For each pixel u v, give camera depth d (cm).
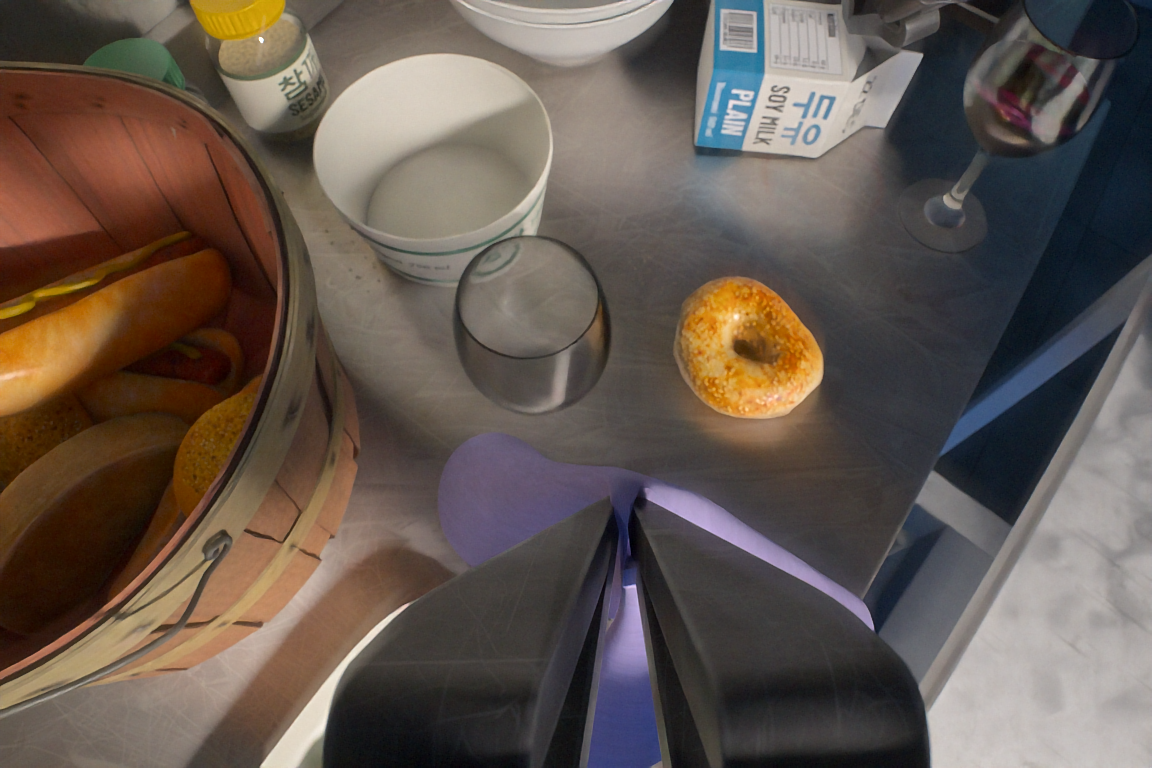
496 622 8.3
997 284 50.7
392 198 51.4
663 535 11.5
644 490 13.4
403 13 58.5
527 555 10.5
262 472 27.2
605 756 21.9
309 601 41.3
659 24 58.8
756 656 7.4
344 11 58.4
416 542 42.7
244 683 39.5
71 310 34.8
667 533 11.6
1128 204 165.9
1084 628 46.6
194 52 49.5
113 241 42.3
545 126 46.3
